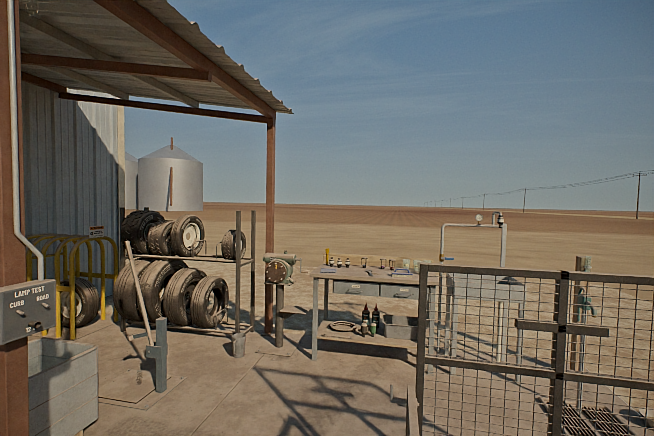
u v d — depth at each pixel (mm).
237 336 3453
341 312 4834
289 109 3797
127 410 2483
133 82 3673
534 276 1386
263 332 4001
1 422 1288
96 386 2227
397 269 3183
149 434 2233
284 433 2267
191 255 3922
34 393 1846
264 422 2376
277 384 2876
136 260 3983
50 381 1929
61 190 4578
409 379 3006
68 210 4682
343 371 3123
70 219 4708
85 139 4900
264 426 2334
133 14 1814
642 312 5171
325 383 2908
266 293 3944
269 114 3718
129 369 3039
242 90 3072
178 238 3690
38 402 1869
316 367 3188
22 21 2199
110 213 5361
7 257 1265
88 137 4942
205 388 2792
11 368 1291
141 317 3882
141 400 2596
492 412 2553
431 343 3081
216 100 3879
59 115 4521
